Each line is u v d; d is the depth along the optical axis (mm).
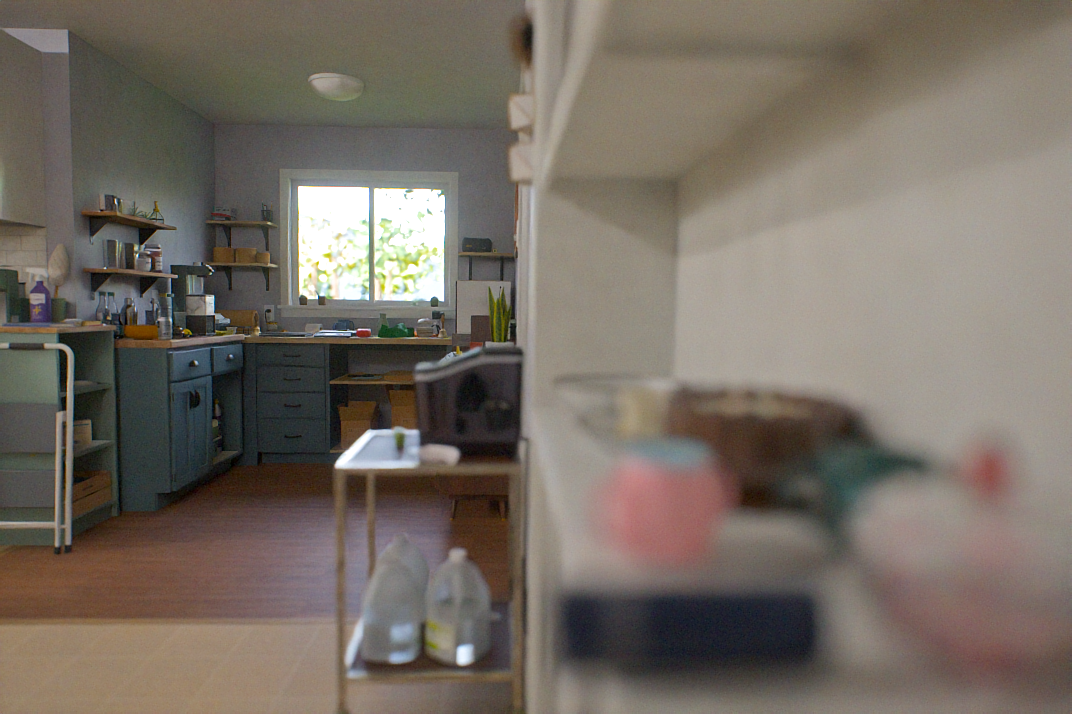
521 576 1684
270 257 5113
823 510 732
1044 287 478
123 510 3556
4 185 3102
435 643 1764
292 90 4242
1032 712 361
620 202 1500
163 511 3563
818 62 731
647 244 1509
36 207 3318
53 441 2947
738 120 1021
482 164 5130
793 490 749
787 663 389
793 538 639
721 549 607
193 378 3820
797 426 667
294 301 5192
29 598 2482
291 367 4580
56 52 3341
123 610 2396
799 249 878
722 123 1038
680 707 363
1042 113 481
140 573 2731
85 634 2217
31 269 3191
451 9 3071
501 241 5174
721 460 687
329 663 2059
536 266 1508
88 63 3506
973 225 551
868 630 454
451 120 4877
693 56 725
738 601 381
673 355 1524
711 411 687
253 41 3465
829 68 736
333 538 3181
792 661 390
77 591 2550
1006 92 516
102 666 2021
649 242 1508
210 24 3261
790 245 906
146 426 3532
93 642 2165
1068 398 457
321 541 3137
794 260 893
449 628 1735
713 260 1239
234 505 3689
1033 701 372
